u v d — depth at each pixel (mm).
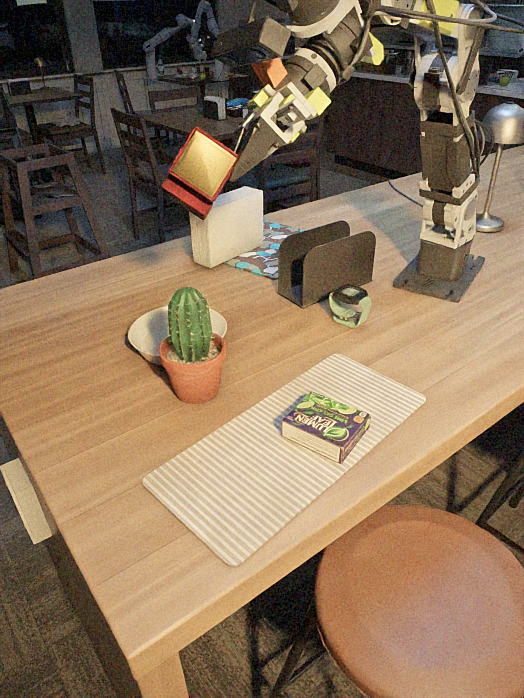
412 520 860
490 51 6360
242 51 529
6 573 1510
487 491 1736
